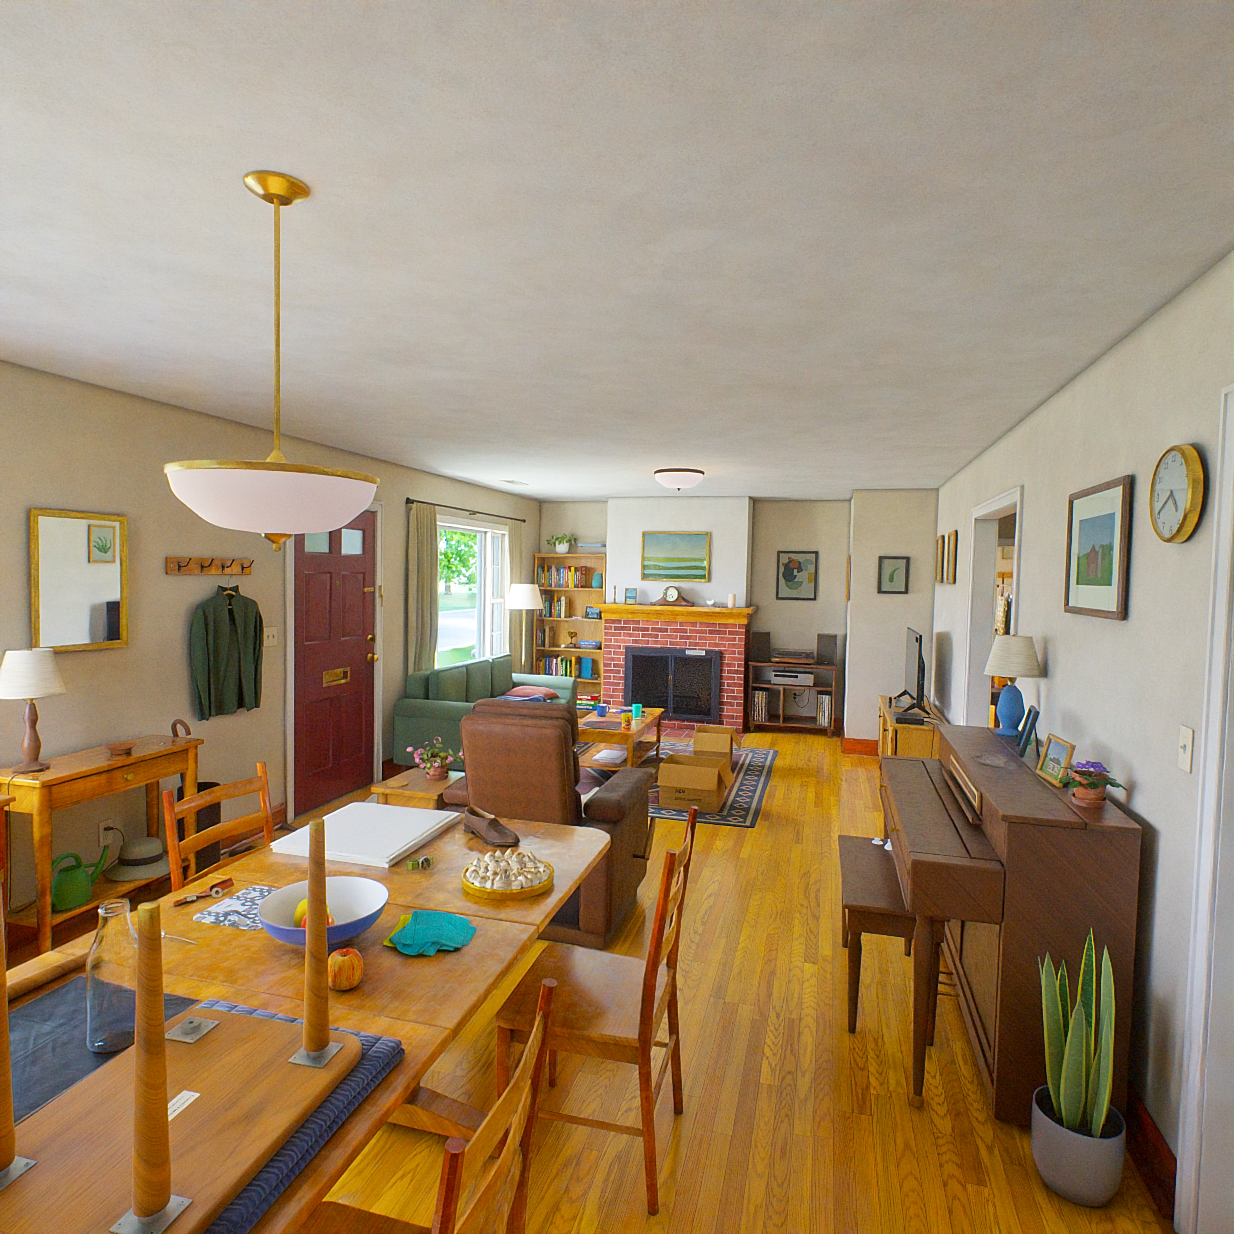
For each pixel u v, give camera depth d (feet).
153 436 12.619
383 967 5.568
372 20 3.756
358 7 3.671
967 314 7.741
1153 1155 6.883
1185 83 4.103
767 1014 9.427
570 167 5.083
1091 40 3.792
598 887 10.799
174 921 6.217
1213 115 4.378
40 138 4.865
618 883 11.117
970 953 9.150
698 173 5.126
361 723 18.632
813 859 14.630
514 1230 4.310
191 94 4.377
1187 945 6.497
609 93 4.290
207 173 5.258
